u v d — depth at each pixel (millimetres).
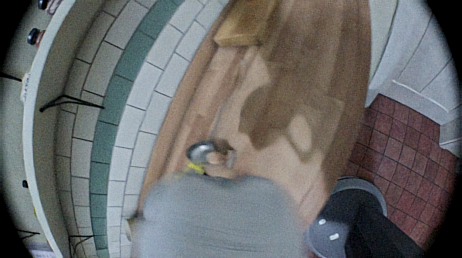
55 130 203
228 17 456
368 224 342
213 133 389
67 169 254
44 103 114
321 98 258
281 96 316
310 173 242
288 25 340
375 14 211
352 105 214
